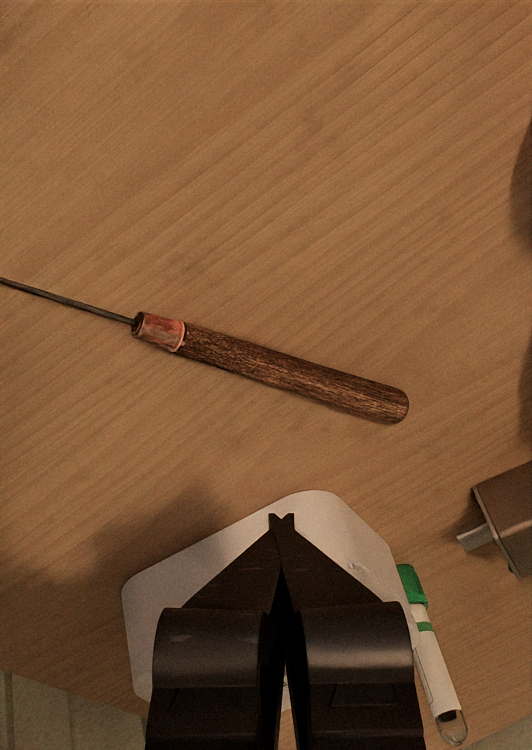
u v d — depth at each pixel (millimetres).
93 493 384
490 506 424
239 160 286
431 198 312
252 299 327
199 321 330
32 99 259
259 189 295
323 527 398
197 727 171
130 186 285
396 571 441
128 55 256
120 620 456
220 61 262
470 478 430
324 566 220
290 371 341
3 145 267
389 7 261
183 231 301
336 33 263
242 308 329
